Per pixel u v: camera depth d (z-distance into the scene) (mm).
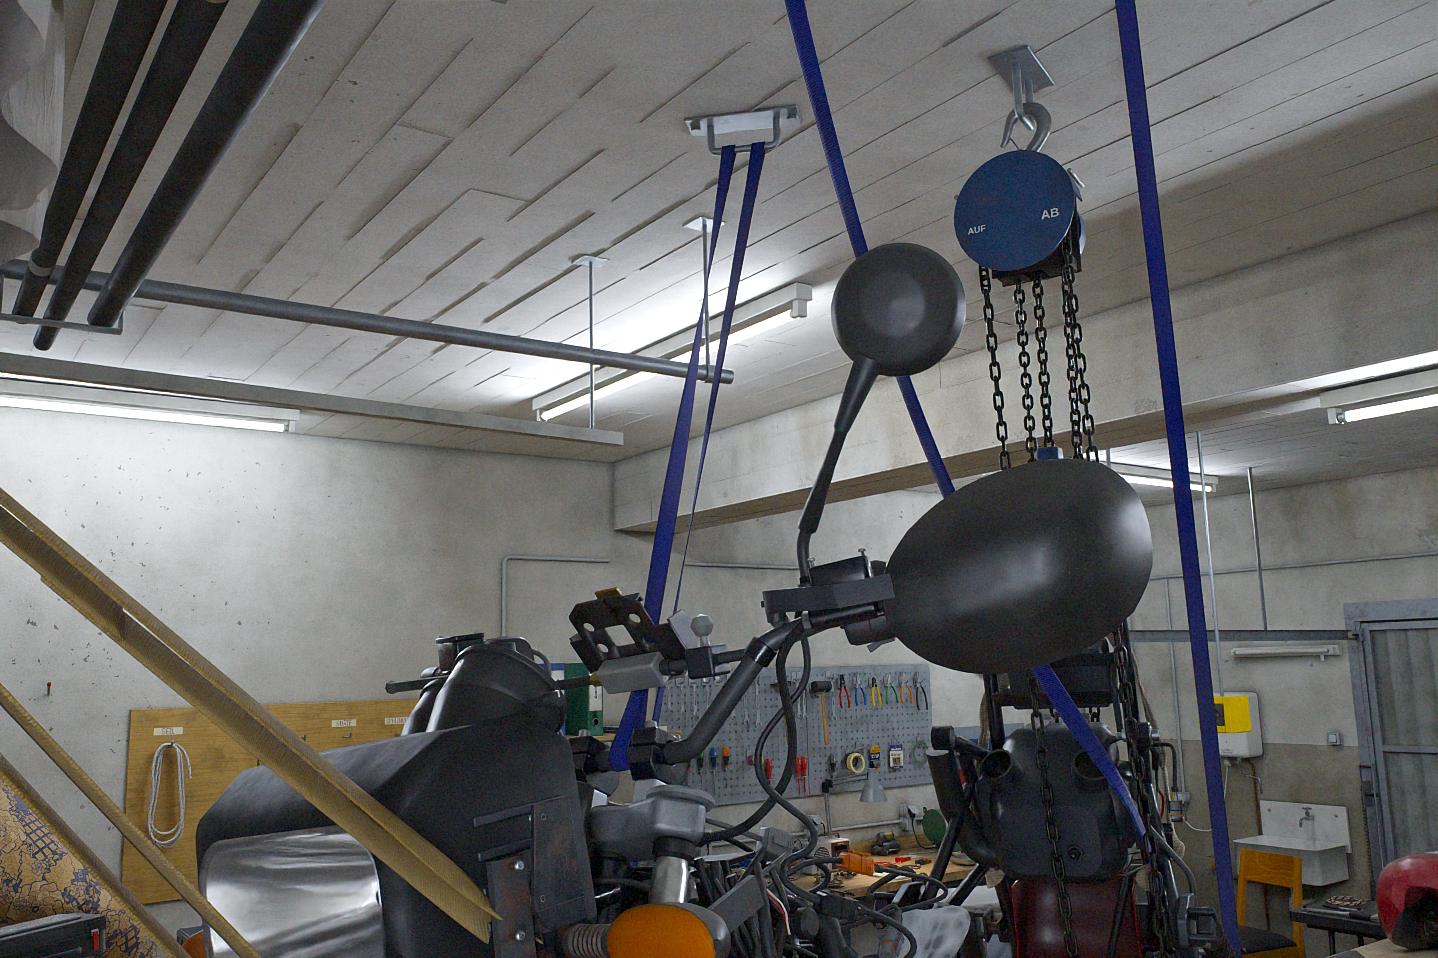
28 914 2575
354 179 2397
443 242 2755
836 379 4163
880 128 2228
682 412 1620
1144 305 3322
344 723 4794
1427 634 6375
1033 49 1954
